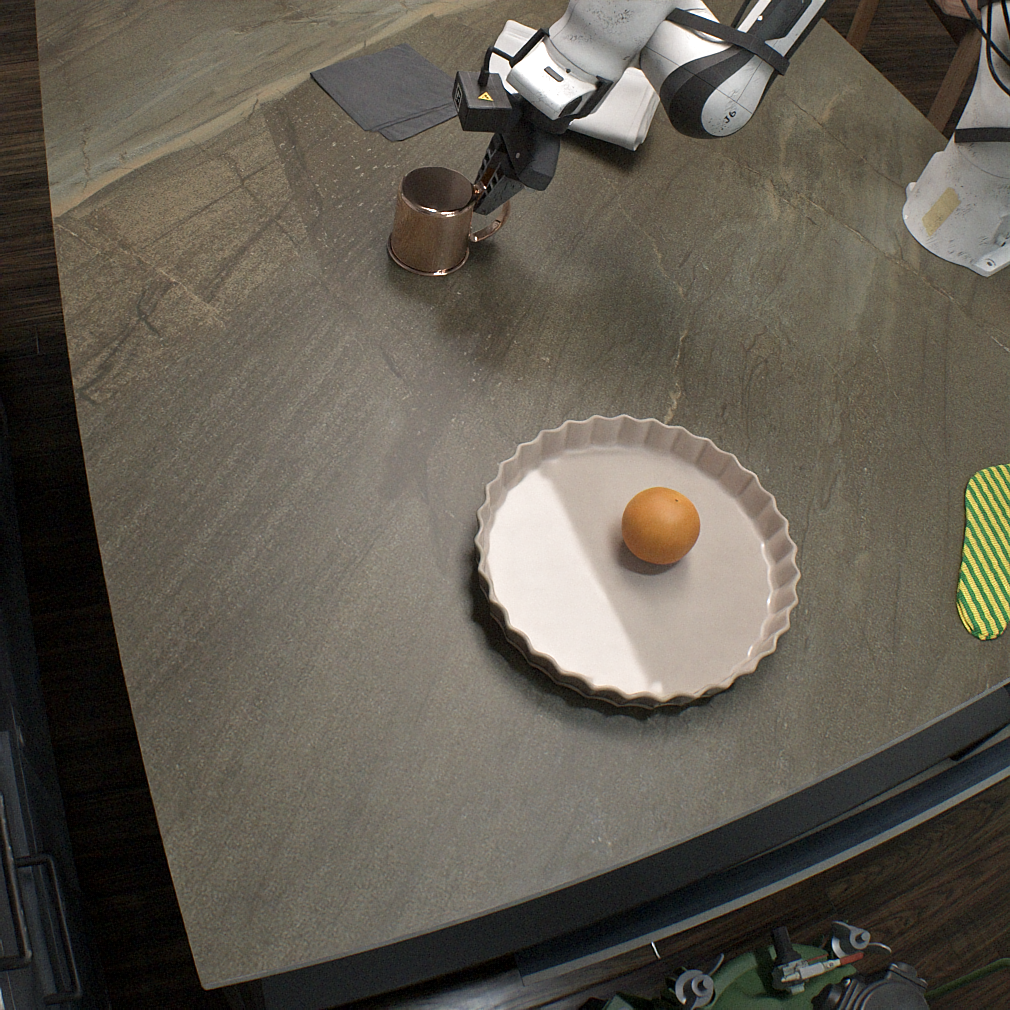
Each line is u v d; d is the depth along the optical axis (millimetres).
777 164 1403
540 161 1063
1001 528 963
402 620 846
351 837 699
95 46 1422
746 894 1361
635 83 1341
